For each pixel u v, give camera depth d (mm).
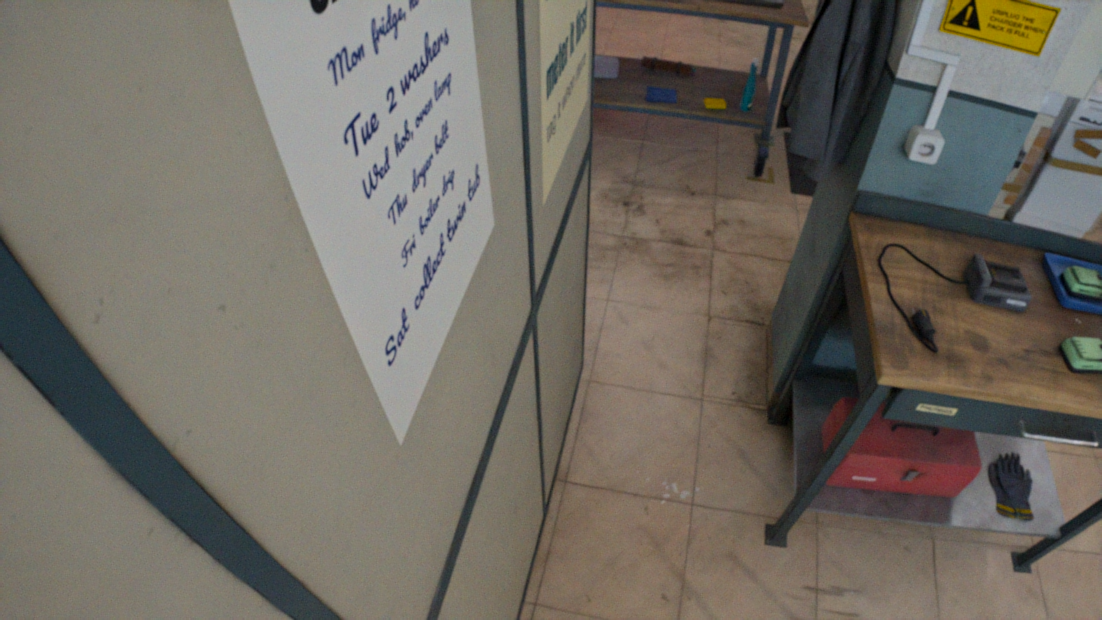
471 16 521
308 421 374
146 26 192
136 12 185
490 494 951
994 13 974
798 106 1380
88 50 169
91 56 171
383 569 535
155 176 217
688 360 2201
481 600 1005
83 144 177
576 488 1867
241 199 277
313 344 368
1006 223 1283
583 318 1878
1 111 142
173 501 248
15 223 155
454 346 656
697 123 3349
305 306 352
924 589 1572
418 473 599
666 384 2131
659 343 2259
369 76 369
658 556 1707
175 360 247
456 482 744
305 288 349
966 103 1135
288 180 313
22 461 166
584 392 2115
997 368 1059
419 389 556
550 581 1665
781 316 2060
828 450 1361
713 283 2470
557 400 1582
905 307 1176
